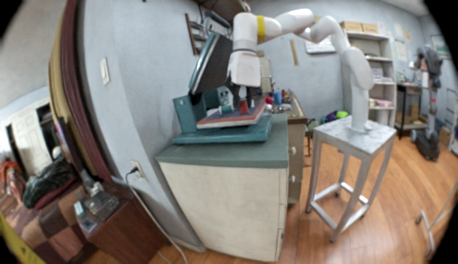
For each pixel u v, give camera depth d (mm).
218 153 470
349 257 454
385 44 943
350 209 487
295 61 1922
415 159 679
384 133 437
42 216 385
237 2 963
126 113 499
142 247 669
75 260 481
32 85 1015
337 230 580
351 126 583
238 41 373
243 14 341
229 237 631
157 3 534
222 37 370
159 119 622
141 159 580
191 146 578
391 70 1028
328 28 408
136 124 511
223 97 762
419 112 957
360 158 429
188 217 690
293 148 563
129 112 488
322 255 568
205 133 565
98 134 728
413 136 855
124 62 442
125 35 420
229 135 493
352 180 1024
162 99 639
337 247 566
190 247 831
